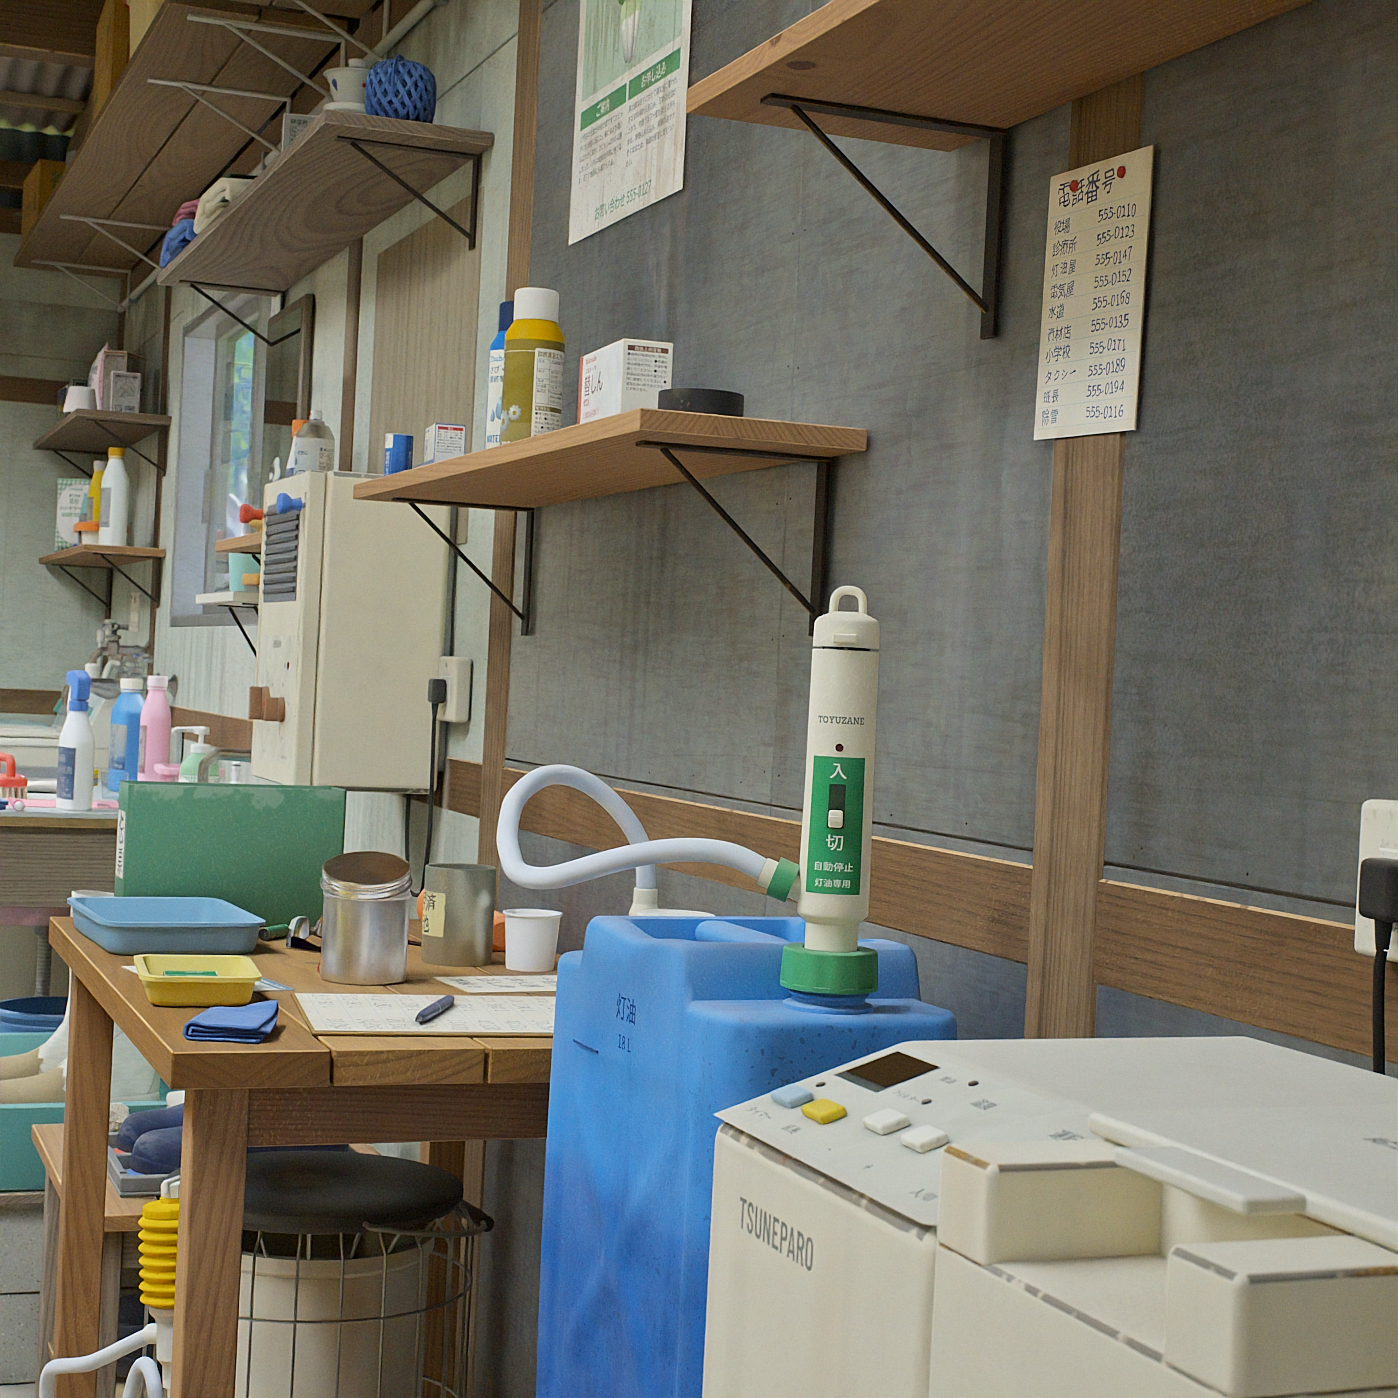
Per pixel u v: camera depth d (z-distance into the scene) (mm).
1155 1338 666
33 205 5965
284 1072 1802
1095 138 1557
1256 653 1365
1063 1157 763
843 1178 850
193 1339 1814
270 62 3970
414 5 3370
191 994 1993
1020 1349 721
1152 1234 768
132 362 5599
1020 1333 722
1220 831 1392
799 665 1984
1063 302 1583
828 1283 854
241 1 3609
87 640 6392
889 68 1524
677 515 2275
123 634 6061
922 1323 785
